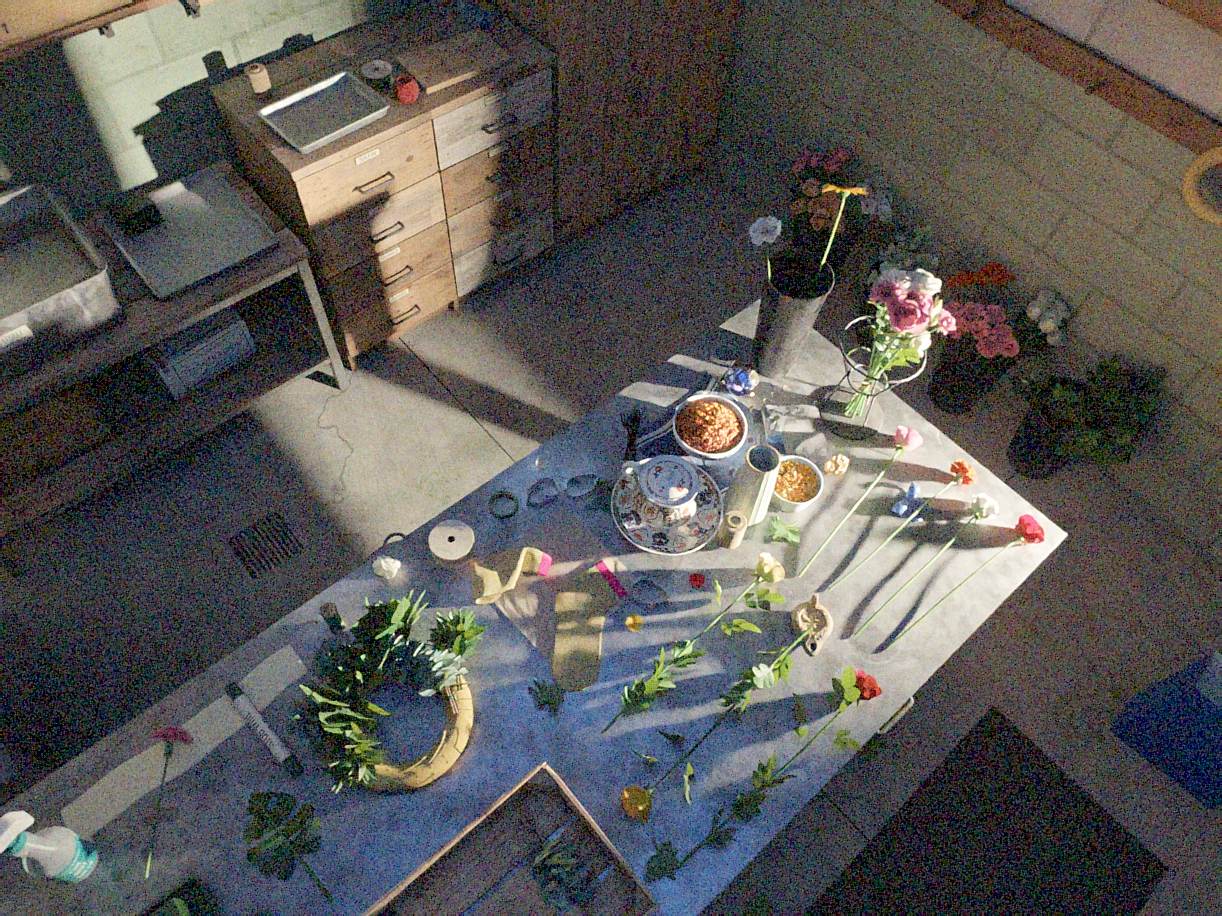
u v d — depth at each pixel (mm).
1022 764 2503
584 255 3512
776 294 1834
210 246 2523
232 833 1473
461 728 1544
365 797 1517
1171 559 2904
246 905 1416
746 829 1525
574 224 3406
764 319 1926
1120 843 2398
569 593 1740
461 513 1831
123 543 2719
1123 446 2602
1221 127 2191
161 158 2617
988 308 2757
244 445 2938
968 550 1852
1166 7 2161
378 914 1402
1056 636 2729
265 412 3015
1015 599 2791
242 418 2996
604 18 2771
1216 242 2375
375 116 2489
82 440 2617
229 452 2920
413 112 2535
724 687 1661
